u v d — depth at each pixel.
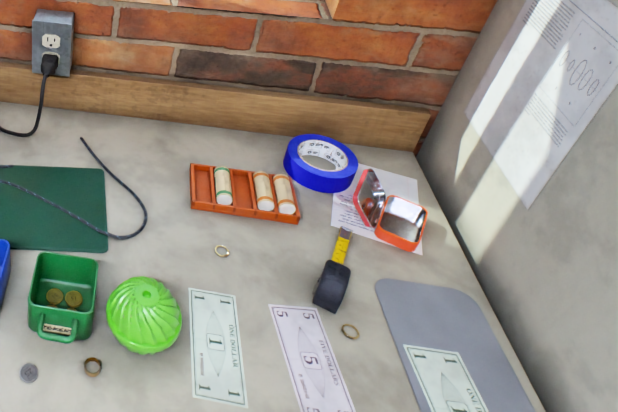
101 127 1.199
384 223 1.020
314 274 0.935
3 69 1.210
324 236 0.994
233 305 0.887
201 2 1.104
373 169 1.122
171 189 1.067
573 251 0.796
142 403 0.774
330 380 0.806
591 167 0.780
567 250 0.805
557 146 0.836
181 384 0.795
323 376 0.810
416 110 1.120
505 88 0.952
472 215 1.002
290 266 0.945
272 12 1.077
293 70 1.129
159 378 0.800
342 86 1.132
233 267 0.939
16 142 1.158
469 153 1.025
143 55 1.163
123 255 0.951
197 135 1.186
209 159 1.131
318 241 0.985
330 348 0.841
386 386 0.805
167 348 0.832
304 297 0.902
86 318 0.805
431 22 1.037
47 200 1.028
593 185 0.774
